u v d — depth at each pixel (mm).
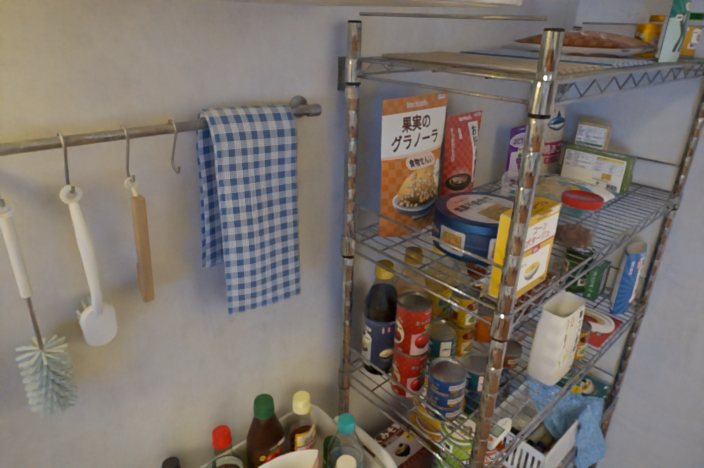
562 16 1335
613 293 1326
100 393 725
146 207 686
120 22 592
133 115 635
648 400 1502
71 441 716
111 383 732
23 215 583
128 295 708
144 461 819
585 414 1306
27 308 618
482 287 1299
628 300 1316
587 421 1329
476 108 1182
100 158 624
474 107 1175
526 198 635
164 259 730
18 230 585
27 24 530
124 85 617
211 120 653
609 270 1401
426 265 848
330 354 1081
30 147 527
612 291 1338
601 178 1252
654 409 1495
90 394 714
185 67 663
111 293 689
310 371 1051
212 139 703
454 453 1107
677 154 1285
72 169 605
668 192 1266
